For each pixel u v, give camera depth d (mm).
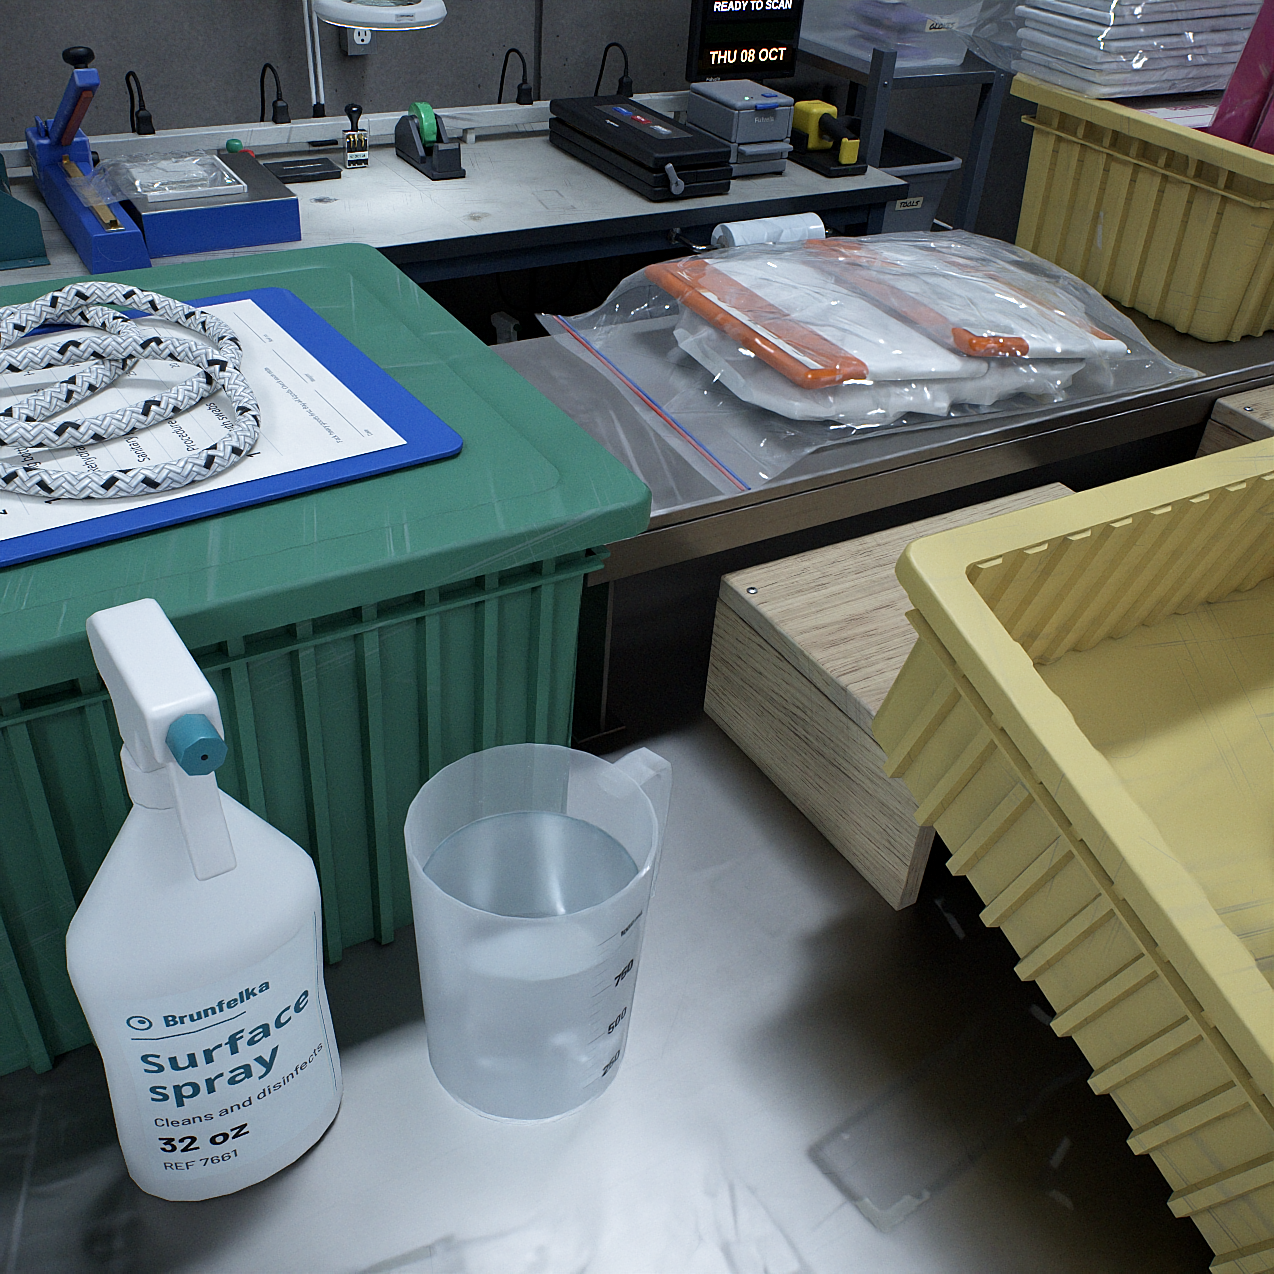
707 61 2549
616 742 835
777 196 2355
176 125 2374
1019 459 904
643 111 2451
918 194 2764
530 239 2127
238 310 716
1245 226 970
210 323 673
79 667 475
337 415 620
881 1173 596
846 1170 596
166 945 471
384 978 668
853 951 704
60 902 553
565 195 2274
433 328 720
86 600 487
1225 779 705
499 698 632
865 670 731
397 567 526
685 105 2692
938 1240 571
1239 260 985
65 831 541
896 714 640
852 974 691
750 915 721
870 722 706
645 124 2369
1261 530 736
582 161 2455
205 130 2239
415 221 2108
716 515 778
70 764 524
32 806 518
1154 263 1049
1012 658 545
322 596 515
